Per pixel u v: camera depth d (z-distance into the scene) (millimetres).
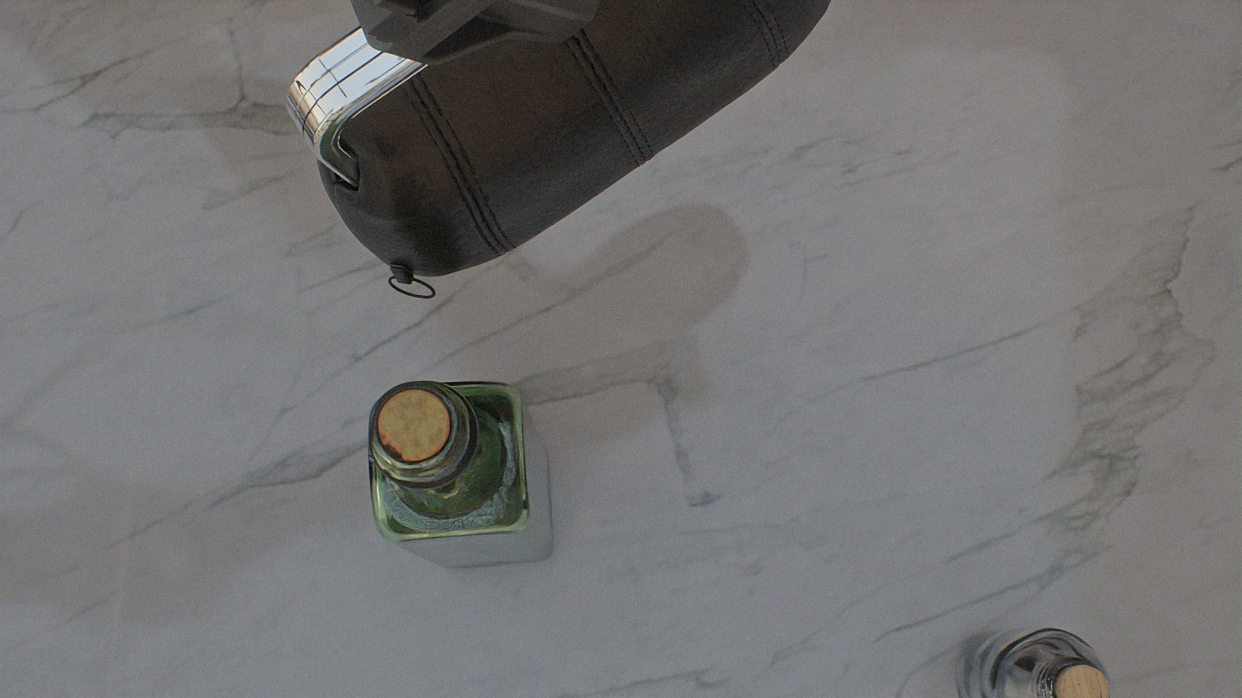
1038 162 597
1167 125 601
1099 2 613
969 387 576
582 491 567
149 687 550
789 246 589
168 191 593
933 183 595
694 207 592
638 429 572
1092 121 601
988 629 556
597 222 591
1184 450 571
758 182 595
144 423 572
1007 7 612
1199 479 569
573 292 584
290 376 576
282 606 557
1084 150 598
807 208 592
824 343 580
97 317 581
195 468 568
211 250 588
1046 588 559
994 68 606
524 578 559
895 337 581
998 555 562
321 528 563
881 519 565
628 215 592
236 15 610
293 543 562
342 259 587
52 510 564
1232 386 577
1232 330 582
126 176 594
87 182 594
